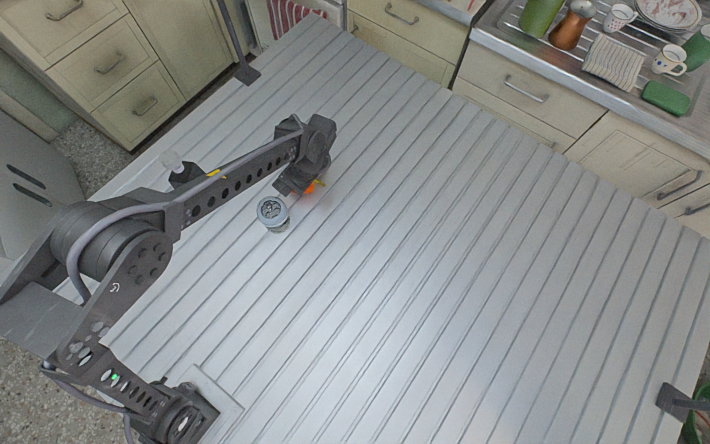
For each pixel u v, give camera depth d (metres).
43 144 1.558
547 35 0.984
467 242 0.879
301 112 1.011
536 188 0.945
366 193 0.920
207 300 0.813
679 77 0.942
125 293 0.311
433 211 0.907
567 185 0.952
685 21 0.992
